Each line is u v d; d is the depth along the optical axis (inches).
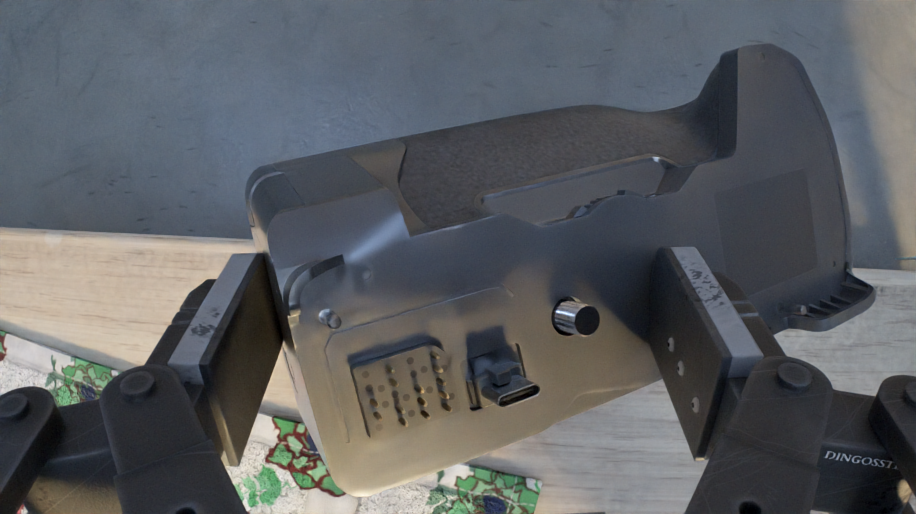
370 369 4.17
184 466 2.59
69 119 48.45
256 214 4.60
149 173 47.26
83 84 48.60
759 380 3.30
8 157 48.80
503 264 4.57
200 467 2.59
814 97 5.70
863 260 41.87
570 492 9.22
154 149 47.40
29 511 3.22
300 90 46.65
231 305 4.13
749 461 2.55
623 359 4.97
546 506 9.24
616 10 45.01
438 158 5.28
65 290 10.25
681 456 9.12
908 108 42.38
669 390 4.53
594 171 5.37
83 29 49.10
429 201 4.91
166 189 47.01
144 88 47.96
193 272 10.04
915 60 42.59
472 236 4.48
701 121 5.79
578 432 9.29
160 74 47.92
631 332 4.99
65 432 3.26
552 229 4.70
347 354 4.19
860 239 42.01
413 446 4.38
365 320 4.25
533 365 4.69
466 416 4.51
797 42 43.59
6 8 50.30
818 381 3.26
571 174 5.30
